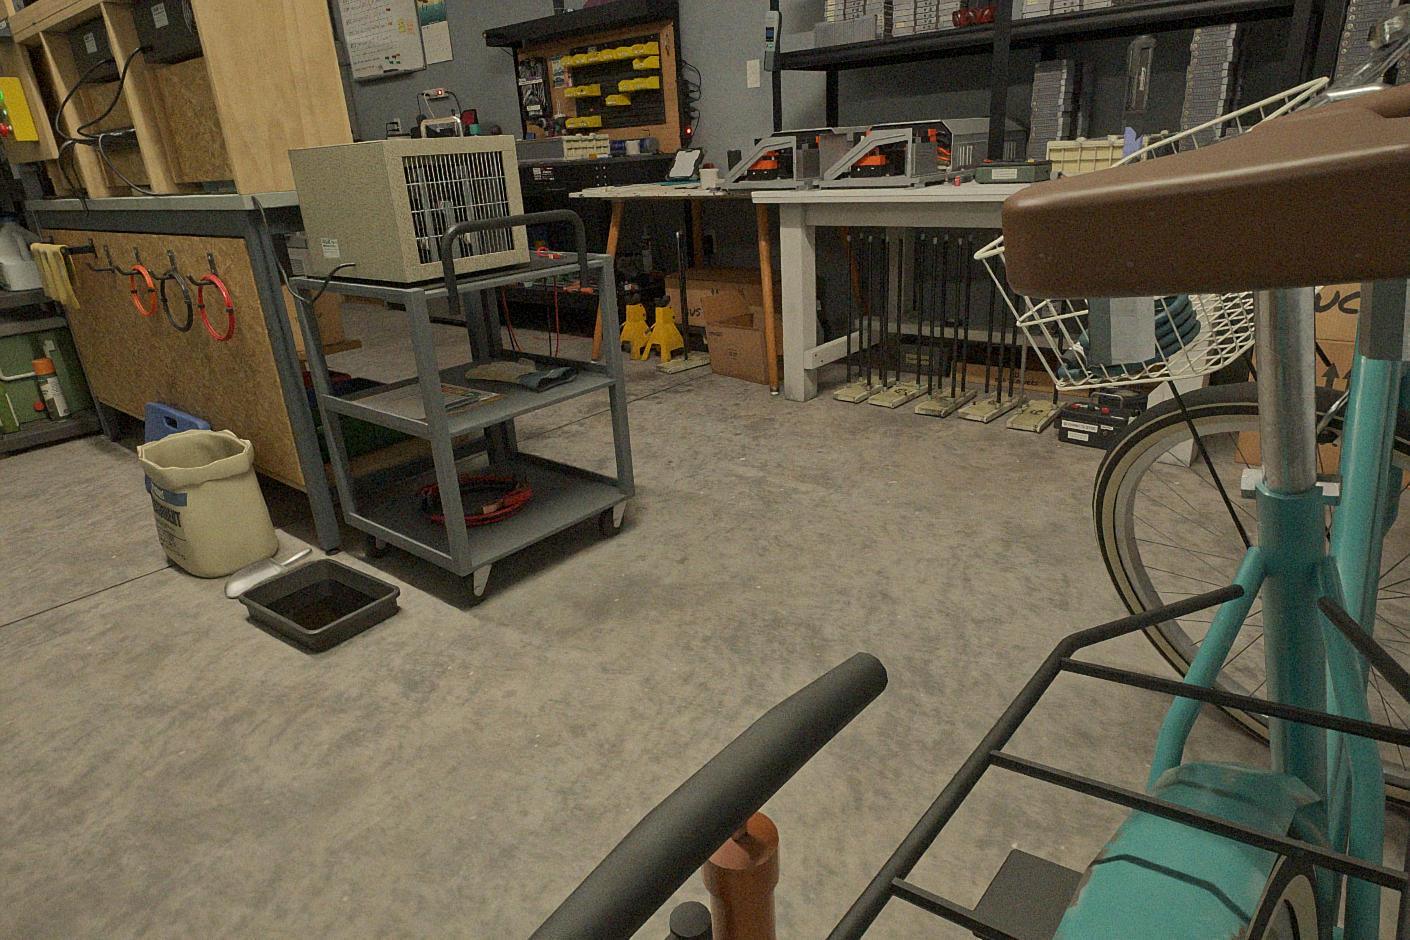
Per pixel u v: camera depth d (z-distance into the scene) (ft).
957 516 7.070
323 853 4.001
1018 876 2.261
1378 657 1.220
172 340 7.864
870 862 3.761
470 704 5.027
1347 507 2.487
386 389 6.747
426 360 5.326
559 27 13.896
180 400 8.247
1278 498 1.484
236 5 5.701
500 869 3.848
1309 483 1.465
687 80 13.408
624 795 4.243
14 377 10.552
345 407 6.216
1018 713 1.190
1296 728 1.772
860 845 3.855
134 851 4.084
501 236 5.895
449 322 16.994
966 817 3.974
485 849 3.965
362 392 6.702
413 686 5.235
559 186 13.238
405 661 5.504
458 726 4.839
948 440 8.813
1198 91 8.065
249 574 6.673
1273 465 1.468
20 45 8.149
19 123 8.475
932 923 3.453
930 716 4.675
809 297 10.025
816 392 10.536
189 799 4.403
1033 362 11.049
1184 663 4.480
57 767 4.708
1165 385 7.656
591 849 3.927
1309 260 0.943
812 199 9.108
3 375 10.514
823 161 9.096
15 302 9.928
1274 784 1.243
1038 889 2.210
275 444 7.012
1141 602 4.523
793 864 3.776
